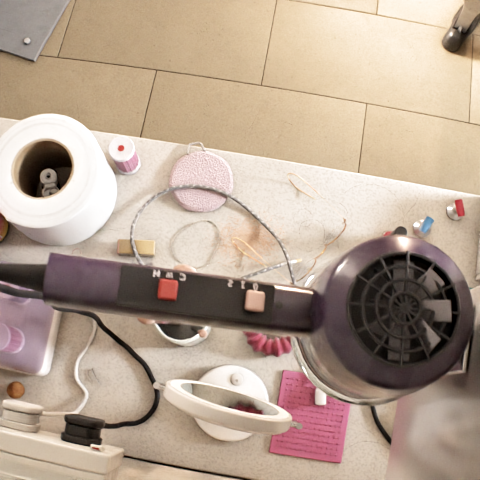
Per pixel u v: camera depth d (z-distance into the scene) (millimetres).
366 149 1770
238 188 905
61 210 789
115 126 1788
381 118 1792
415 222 893
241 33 1857
